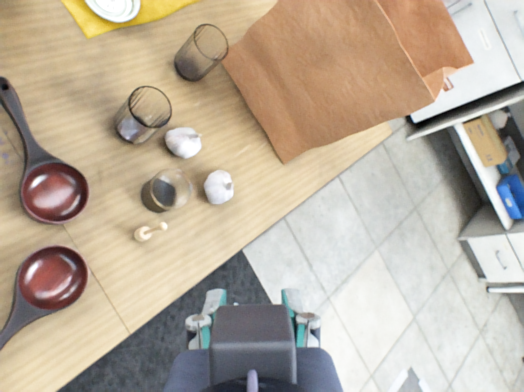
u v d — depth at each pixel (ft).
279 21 2.242
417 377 7.345
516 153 8.527
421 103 1.949
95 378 4.572
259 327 0.523
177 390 0.512
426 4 2.196
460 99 7.574
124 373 4.744
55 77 2.137
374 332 7.008
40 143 2.034
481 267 8.838
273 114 2.664
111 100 2.273
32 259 1.876
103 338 2.010
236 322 0.537
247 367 0.486
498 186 8.058
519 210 8.319
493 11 6.606
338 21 2.010
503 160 7.832
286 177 2.840
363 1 1.862
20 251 1.896
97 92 2.240
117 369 4.712
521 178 8.775
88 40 2.272
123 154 2.248
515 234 7.855
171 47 2.550
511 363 9.013
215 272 5.616
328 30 2.059
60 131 2.096
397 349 7.222
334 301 6.670
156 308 2.176
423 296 7.887
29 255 1.816
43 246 1.950
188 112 2.522
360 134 3.354
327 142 2.481
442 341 7.918
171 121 2.446
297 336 0.736
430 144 9.047
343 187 7.316
